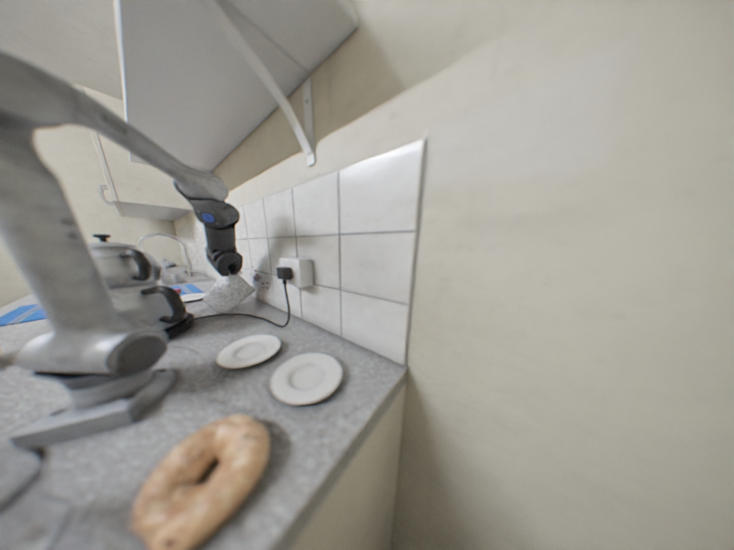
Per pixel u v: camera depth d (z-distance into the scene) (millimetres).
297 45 272
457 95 199
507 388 222
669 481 158
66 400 242
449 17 191
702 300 132
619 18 132
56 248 179
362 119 276
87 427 195
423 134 227
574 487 199
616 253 152
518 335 205
